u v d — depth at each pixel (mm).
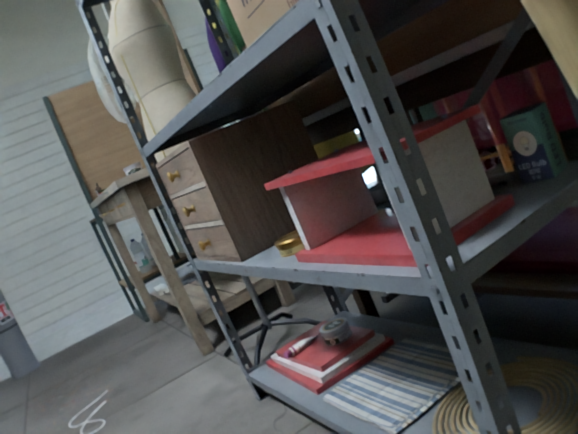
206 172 1186
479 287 1269
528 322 1373
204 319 2266
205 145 1190
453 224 716
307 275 911
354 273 770
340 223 985
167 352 2509
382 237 826
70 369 2922
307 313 2240
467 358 617
